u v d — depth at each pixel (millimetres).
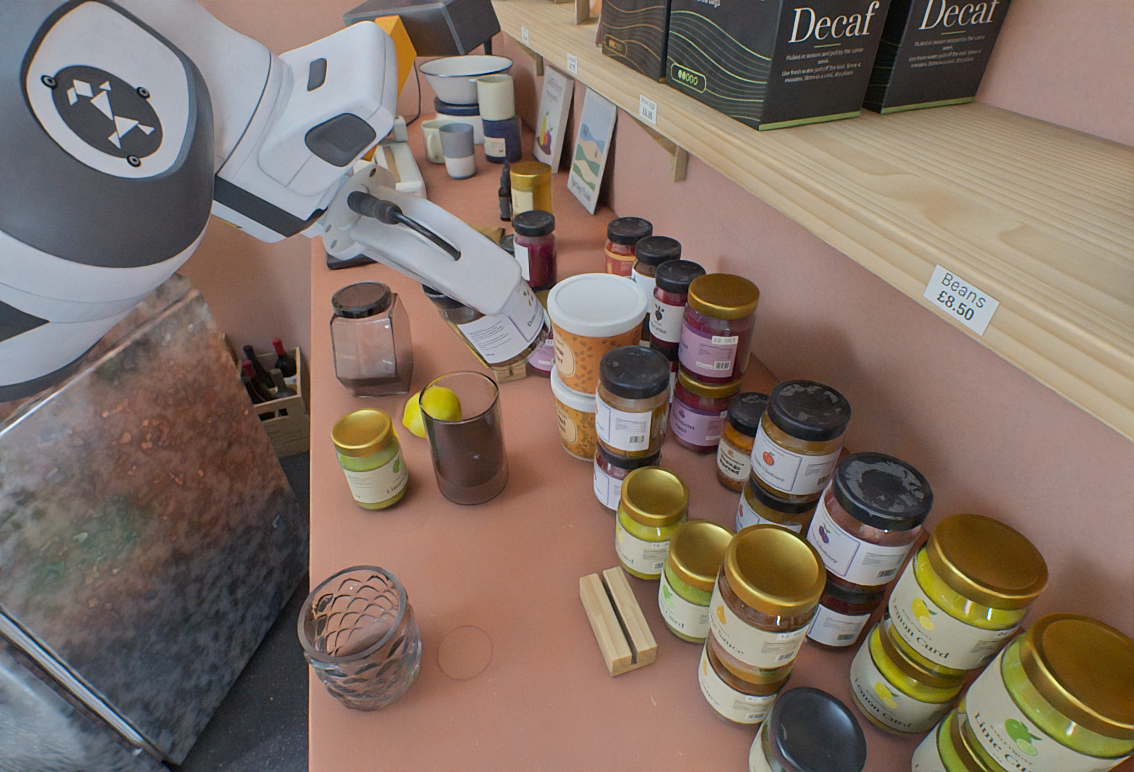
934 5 400
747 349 612
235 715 1399
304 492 1925
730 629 390
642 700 482
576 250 1097
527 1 975
